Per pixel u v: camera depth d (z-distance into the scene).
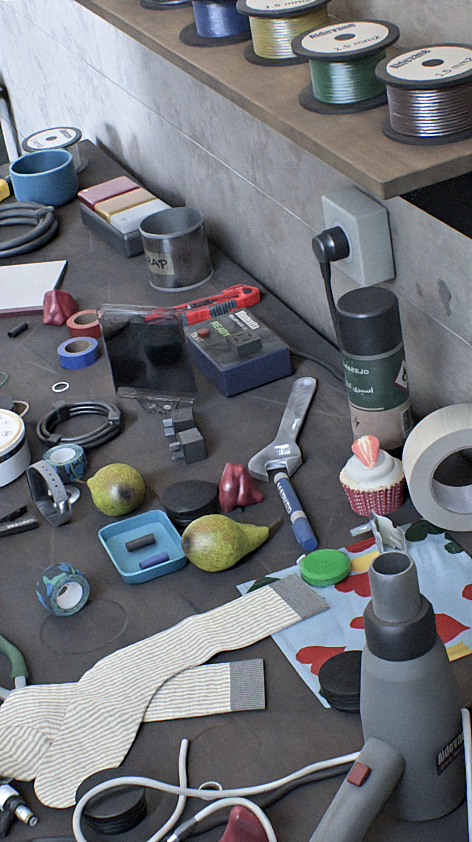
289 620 1.582
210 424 1.930
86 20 2.625
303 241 2.059
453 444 1.616
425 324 1.798
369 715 1.295
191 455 1.857
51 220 2.449
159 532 1.751
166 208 2.354
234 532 1.655
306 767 1.403
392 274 1.821
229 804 1.338
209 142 2.266
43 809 1.419
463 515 1.659
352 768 1.285
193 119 2.296
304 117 1.503
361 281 1.815
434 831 1.325
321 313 2.085
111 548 1.738
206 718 1.489
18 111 3.297
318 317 2.100
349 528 1.707
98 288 2.292
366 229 1.784
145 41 1.806
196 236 2.219
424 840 1.318
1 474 1.872
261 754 1.436
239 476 1.756
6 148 3.382
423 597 1.272
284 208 2.082
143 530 1.758
